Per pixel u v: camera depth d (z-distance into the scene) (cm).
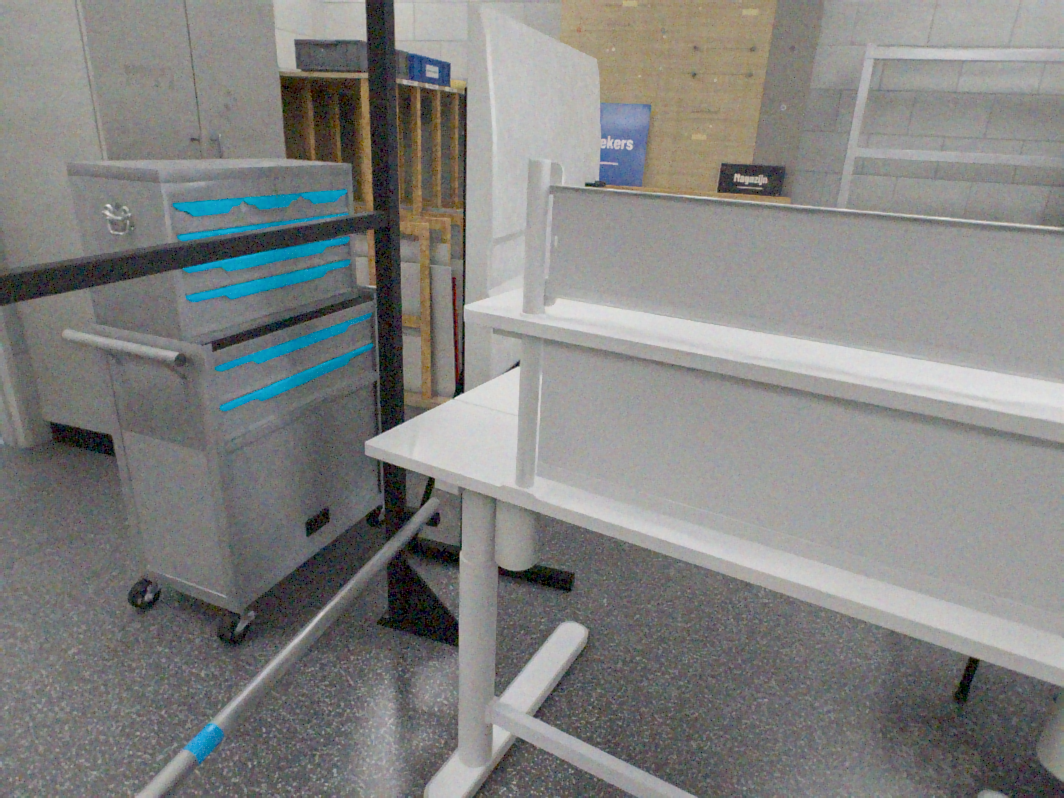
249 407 157.9
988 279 62.8
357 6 371.2
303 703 150.9
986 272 62.7
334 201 179.8
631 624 180.5
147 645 165.1
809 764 142.1
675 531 87.6
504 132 153.1
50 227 227.4
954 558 71.5
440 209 326.9
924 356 67.2
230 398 151.3
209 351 142.7
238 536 162.0
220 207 146.5
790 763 142.2
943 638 72.2
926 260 64.8
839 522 76.4
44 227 228.2
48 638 165.7
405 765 137.4
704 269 75.4
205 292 147.2
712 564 83.3
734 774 139.0
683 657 169.9
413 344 311.5
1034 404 65.1
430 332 306.0
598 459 89.7
